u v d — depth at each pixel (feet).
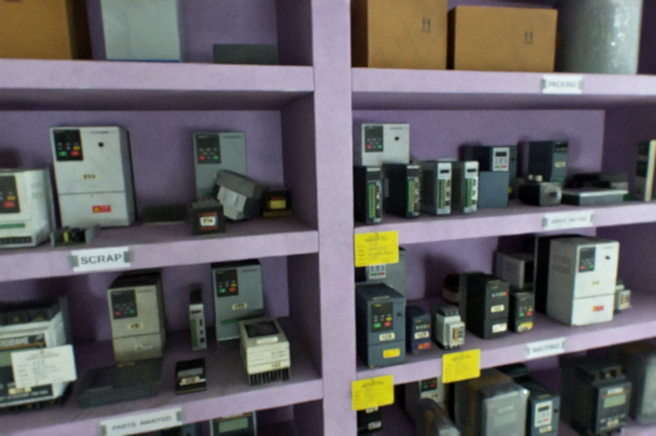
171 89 3.233
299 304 4.772
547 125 6.140
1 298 4.580
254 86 3.387
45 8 3.143
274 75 3.416
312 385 3.926
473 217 4.179
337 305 3.874
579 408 5.239
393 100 4.351
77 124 4.526
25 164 4.452
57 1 3.161
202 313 4.501
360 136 4.682
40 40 3.162
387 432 5.417
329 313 3.865
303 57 3.788
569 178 6.389
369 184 3.790
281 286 5.416
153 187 4.825
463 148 5.826
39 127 4.436
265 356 3.850
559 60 4.948
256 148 5.071
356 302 4.275
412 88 3.752
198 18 4.688
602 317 4.981
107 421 3.467
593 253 4.791
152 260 3.376
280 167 5.183
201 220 3.587
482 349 4.439
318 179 3.647
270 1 4.864
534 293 5.437
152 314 4.325
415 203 4.126
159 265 3.397
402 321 4.096
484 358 4.418
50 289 4.696
